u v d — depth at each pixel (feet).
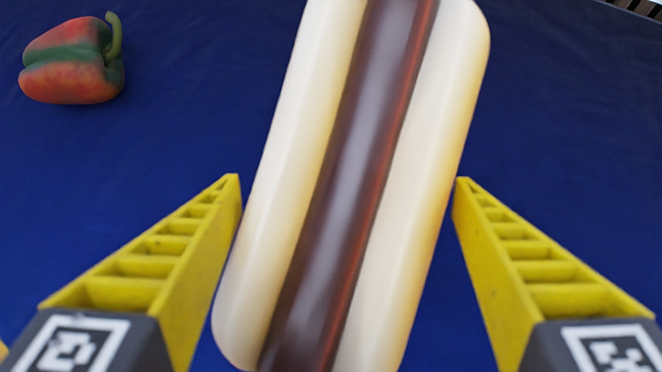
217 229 0.401
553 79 1.426
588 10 1.584
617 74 1.458
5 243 1.100
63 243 1.112
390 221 0.438
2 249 1.093
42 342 0.241
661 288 1.145
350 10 0.440
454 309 1.100
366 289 0.427
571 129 1.347
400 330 0.416
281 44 1.420
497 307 0.333
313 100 0.441
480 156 1.287
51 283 1.067
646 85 1.449
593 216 1.227
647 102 1.417
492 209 0.404
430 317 1.089
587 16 1.569
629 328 0.254
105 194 1.176
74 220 1.140
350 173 0.438
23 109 1.275
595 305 0.298
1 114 1.264
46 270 1.079
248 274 0.418
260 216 0.431
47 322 0.256
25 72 1.114
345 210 0.434
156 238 0.353
